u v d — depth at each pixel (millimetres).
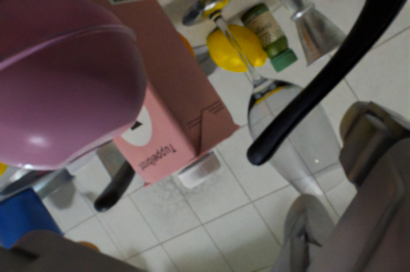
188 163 187
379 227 57
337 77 131
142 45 187
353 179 107
